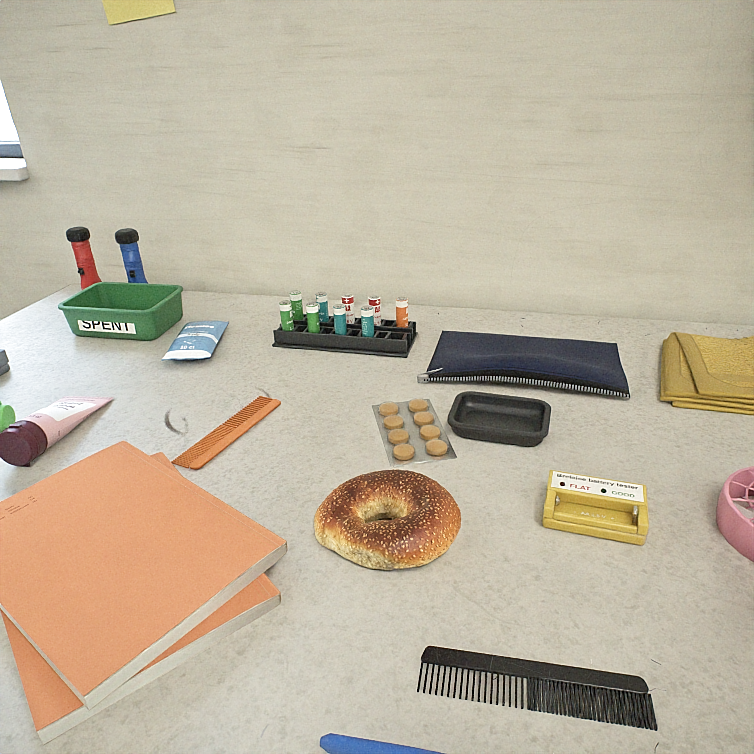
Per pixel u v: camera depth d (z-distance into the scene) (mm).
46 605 388
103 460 521
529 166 760
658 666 361
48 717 334
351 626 393
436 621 394
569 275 811
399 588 419
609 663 364
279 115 806
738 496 486
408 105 761
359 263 877
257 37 768
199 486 524
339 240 868
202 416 623
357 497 467
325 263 890
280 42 764
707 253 757
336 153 811
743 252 746
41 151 918
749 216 726
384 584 423
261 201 869
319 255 886
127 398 661
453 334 765
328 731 334
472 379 650
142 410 638
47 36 833
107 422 619
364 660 371
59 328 835
